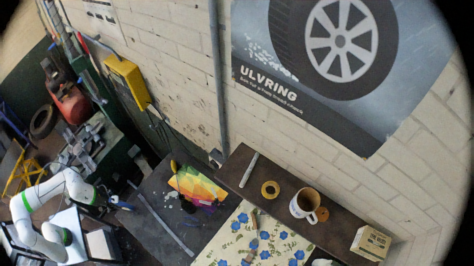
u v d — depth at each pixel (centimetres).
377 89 34.1
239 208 128.6
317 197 66.2
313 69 41.8
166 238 119.9
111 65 98.1
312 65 41.2
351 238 65.4
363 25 27.6
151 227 123.0
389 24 23.9
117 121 197.6
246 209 128.1
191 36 58.5
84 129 193.7
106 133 190.3
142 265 186.8
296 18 35.4
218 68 59.2
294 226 69.6
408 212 48.1
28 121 265.7
